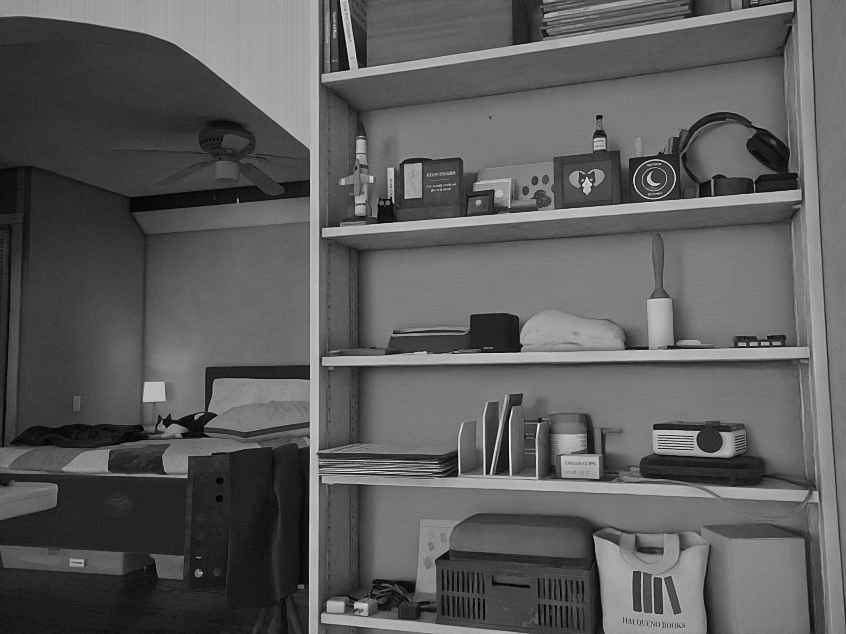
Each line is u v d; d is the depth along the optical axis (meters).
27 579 3.827
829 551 1.341
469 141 1.828
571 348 1.555
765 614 1.401
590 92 1.746
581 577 1.467
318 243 1.697
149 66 3.688
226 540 2.081
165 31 2.140
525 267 1.762
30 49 3.505
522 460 1.627
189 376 6.207
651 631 1.435
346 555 1.771
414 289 1.843
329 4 1.757
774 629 1.400
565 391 1.711
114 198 6.118
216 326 6.165
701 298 1.637
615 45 1.559
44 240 5.440
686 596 1.426
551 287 1.739
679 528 1.616
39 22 2.335
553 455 1.613
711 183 1.454
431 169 1.684
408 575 1.793
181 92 4.018
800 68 1.415
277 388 5.673
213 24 2.092
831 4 1.240
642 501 1.643
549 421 1.717
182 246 6.324
